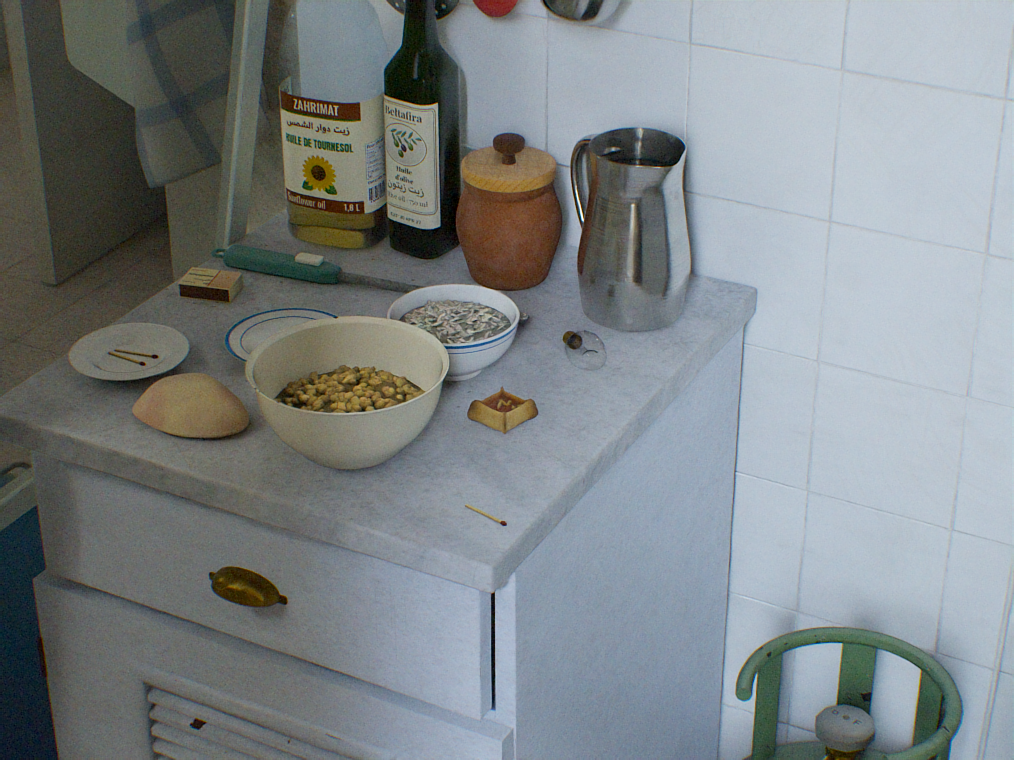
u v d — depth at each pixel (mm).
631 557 1866
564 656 1773
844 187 1903
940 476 1992
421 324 1820
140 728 1914
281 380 1746
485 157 1966
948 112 1820
